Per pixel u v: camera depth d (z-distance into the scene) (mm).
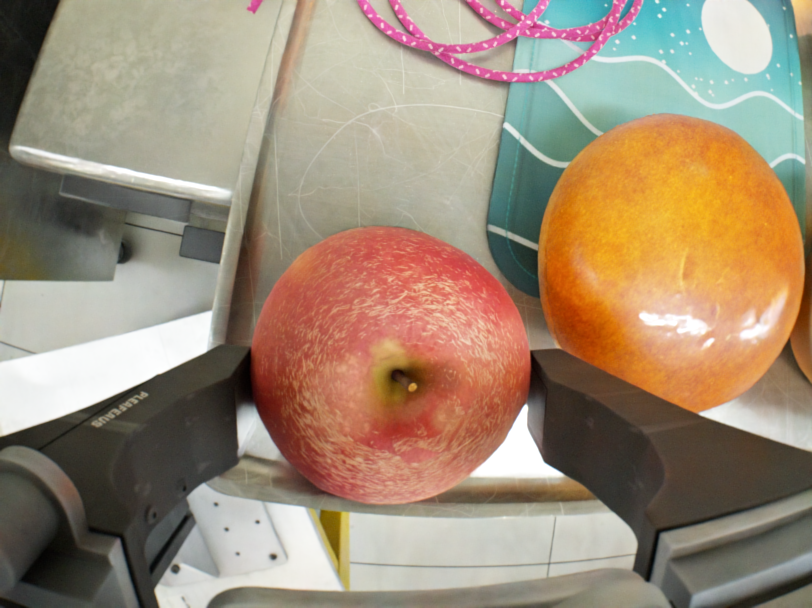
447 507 151
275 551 407
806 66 261
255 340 123
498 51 219
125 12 439
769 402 199
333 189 187
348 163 191
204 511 404
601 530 900
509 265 190
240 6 467
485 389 112
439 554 827
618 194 156
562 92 216
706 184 158
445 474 106
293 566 413
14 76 438
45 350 773
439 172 198
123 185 407
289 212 181
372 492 104
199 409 99
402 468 102
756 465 75
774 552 55
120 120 412
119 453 70
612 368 145
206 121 430
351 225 185
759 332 149
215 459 101
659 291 145
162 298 864
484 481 166
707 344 144
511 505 156
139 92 423
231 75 447
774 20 260
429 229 191
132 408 85
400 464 102
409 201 192
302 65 198
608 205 155
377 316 112
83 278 632
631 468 94
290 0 192
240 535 405
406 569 805
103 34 428
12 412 387
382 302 114
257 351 119
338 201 187
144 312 848
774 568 52
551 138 209
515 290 191
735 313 147
